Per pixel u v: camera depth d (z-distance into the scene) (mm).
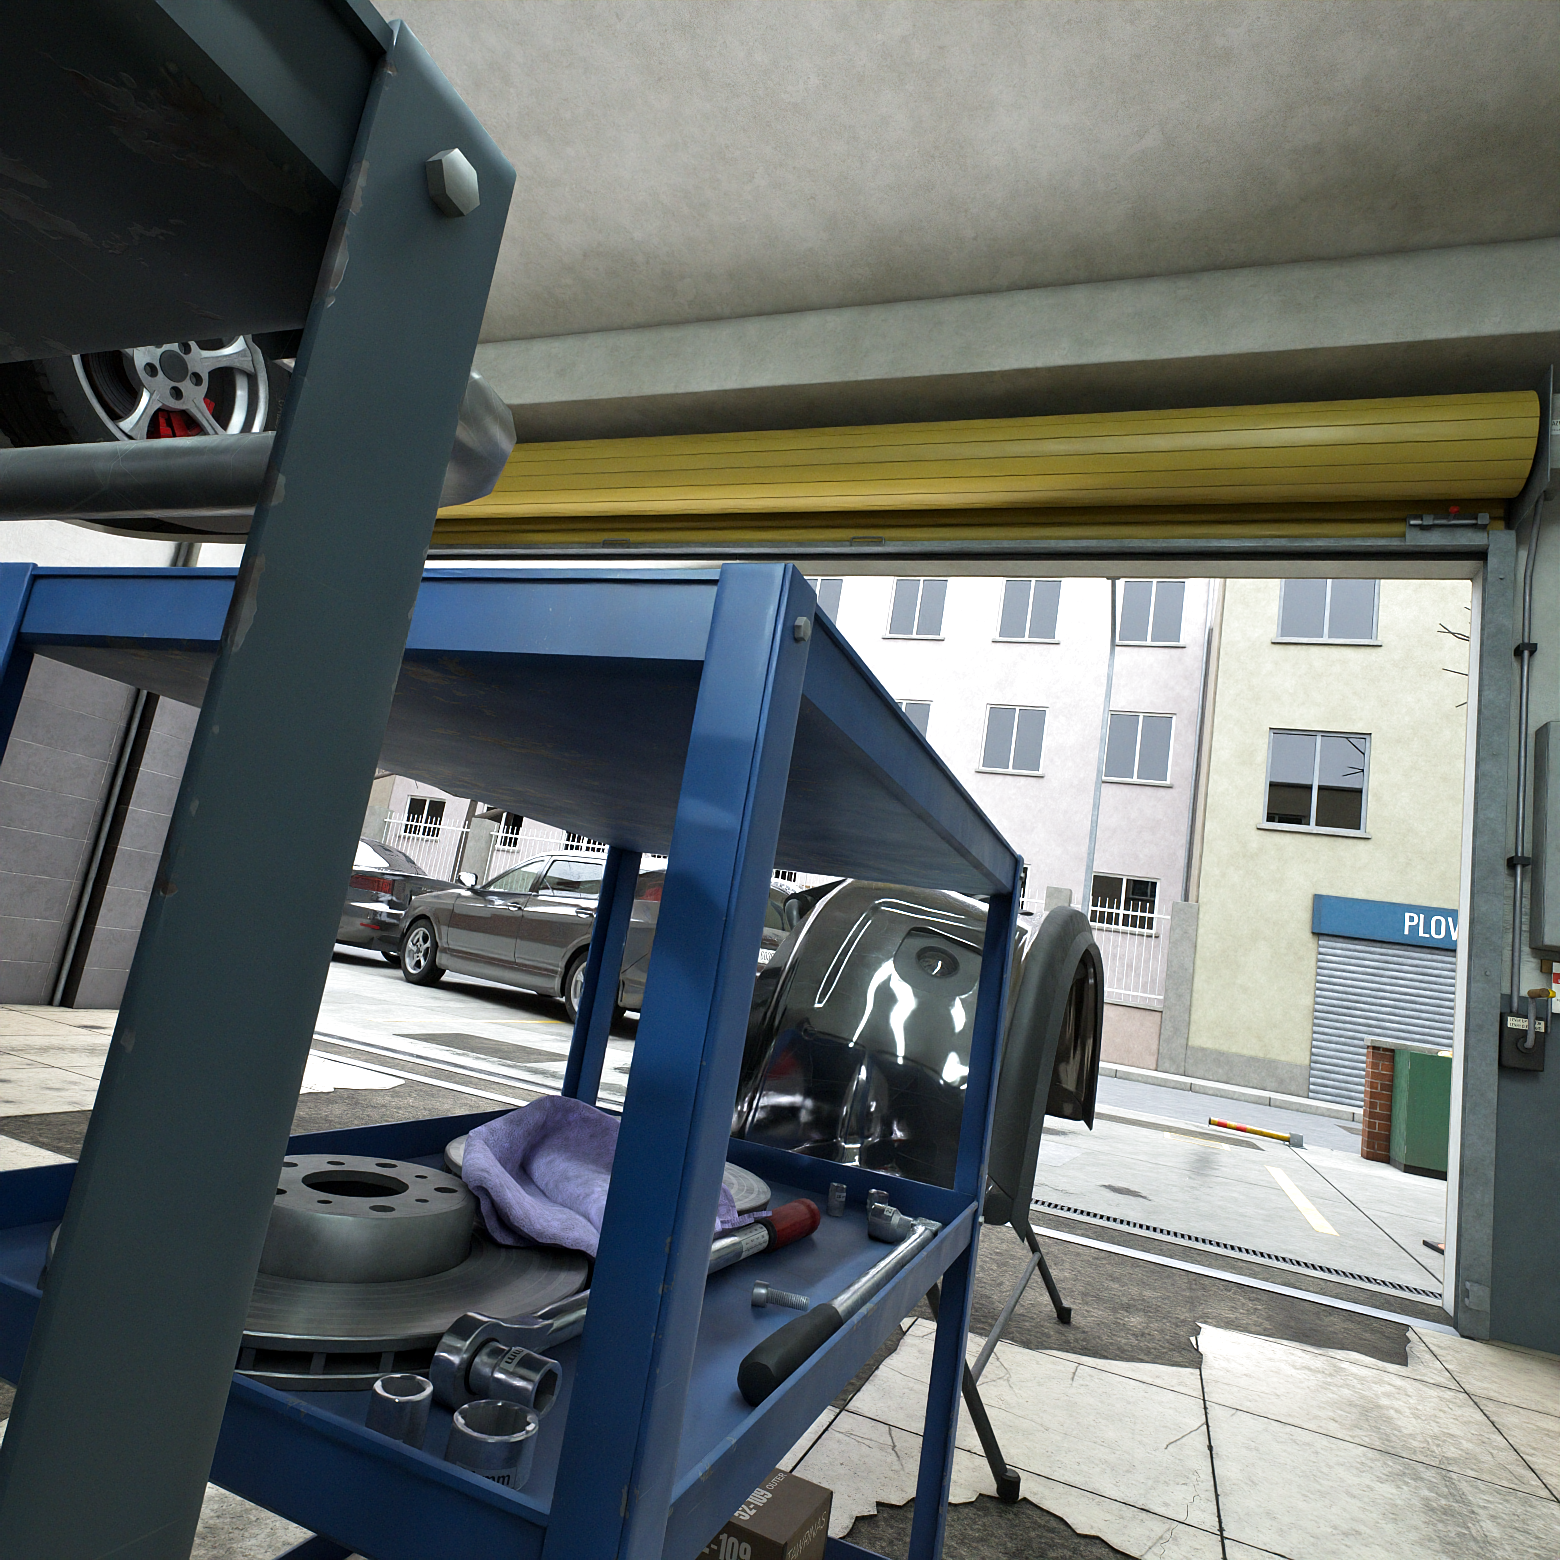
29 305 192
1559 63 2719
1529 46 2699
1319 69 2863
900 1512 1418
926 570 4327
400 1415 412
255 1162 150
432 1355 526
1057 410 3907
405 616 169
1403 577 3699
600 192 3783
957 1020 1466
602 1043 1213
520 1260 648
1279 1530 1540
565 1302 572
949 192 3462
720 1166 379
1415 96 2870
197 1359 144
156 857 5008
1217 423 3414
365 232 155
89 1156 128
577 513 4528
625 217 3860
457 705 547
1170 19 2833
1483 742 3195
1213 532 3662
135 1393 135
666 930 380
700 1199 365
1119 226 3434
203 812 137
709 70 3265
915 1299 764
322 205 155
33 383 1937
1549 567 3293
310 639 152
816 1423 1645
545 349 4534
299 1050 156
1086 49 2953
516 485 4497
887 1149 1376
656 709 481
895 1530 1369
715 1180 376
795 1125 1400
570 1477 346
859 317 3979
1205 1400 2040
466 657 452
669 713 484
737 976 379
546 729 573
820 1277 800
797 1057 1439
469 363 179
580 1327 571
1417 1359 2573
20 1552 123
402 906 11046
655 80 3337
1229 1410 2004
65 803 4672
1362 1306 3019
